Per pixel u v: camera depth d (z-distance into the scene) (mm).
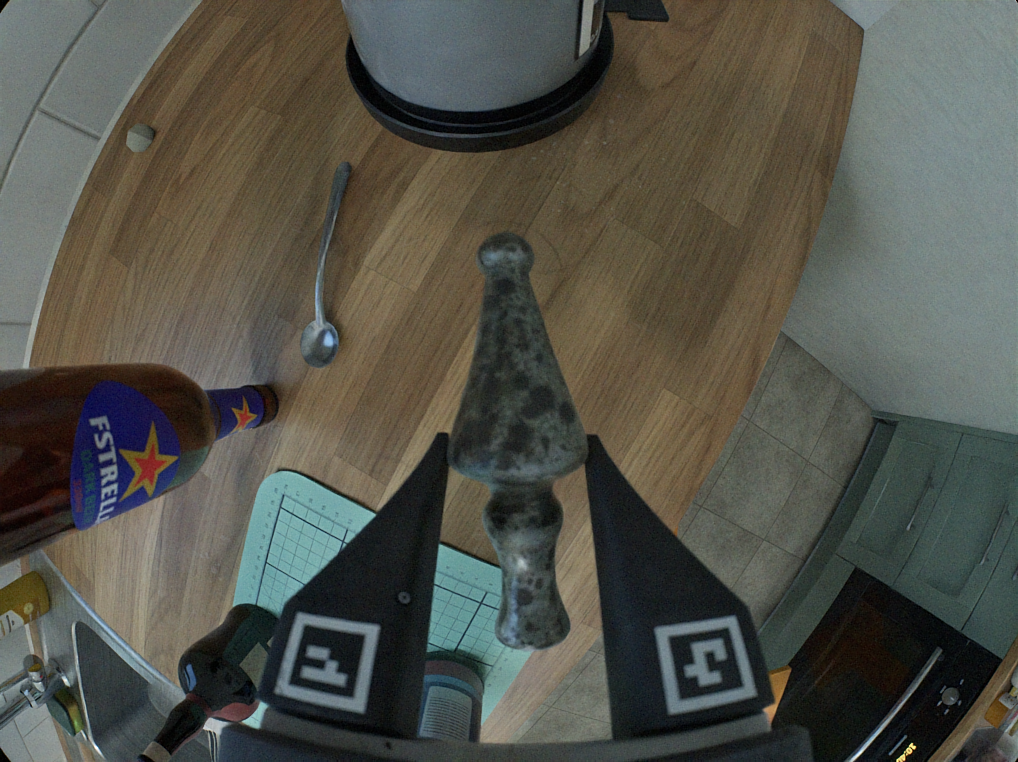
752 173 243
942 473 776
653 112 240
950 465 757
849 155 420
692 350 250
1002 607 412
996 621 409
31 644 266
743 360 250
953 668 444
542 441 107
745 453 1182
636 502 102
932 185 342
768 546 1204
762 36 235
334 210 232
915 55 213
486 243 123
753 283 248
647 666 64
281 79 234
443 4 127
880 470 1028
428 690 213
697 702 56
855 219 527
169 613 259
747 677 58
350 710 55
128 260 241
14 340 219
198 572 257
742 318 249
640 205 244
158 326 245
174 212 239
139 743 360
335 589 76
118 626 261
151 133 227
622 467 254
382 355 248
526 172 242
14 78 105
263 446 251
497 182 242
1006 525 500
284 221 242
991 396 564
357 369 248
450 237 244
